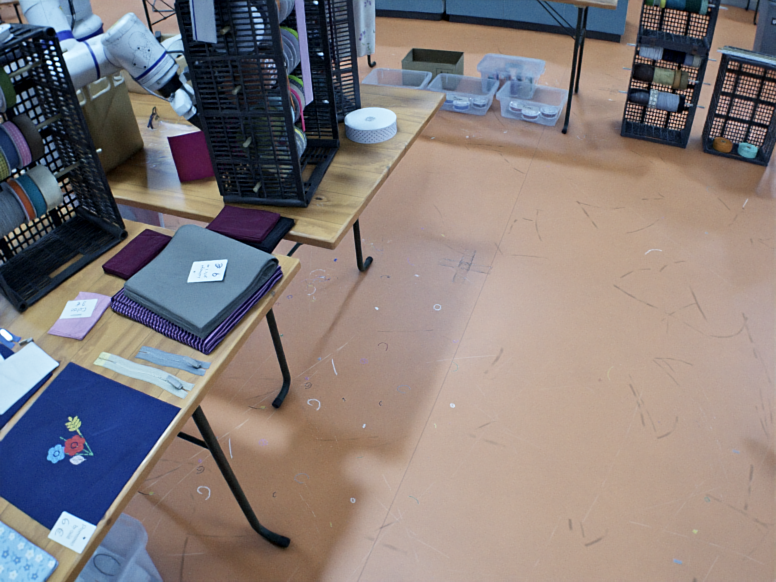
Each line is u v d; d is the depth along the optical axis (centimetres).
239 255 105.2
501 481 157.0
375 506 153.3
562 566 137.0
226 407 180.4
